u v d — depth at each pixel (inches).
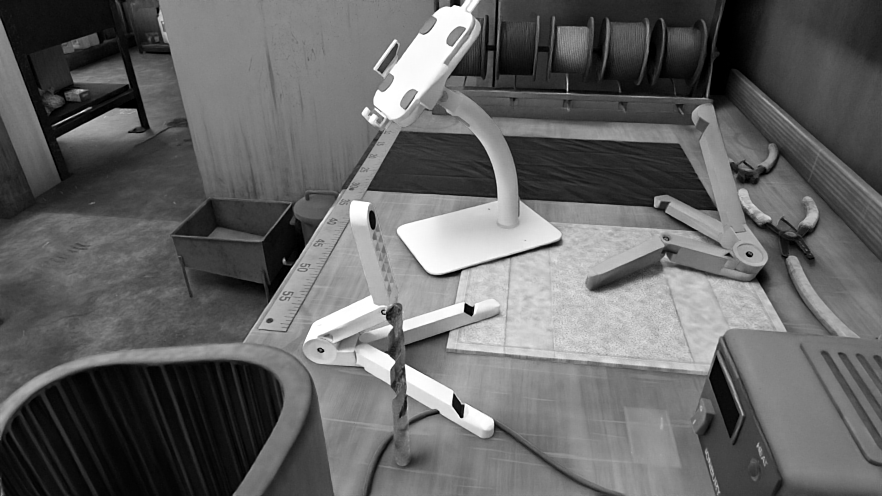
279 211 79.48
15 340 69.12
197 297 76.36
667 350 18.89
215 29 71.85
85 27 111.22
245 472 10.42
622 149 34.09
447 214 26.81
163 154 118.99
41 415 8.52
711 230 23.77
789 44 35.07
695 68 37.88
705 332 19.64
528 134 36.40
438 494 14.60
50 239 89.66
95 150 121.27
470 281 22.35
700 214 25.17
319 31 70.15
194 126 79.32
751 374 12.96
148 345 68.23
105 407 9.21
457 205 28.17
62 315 73.24
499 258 23.74
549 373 18.26
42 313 73.62
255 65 73.54
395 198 28.87
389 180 30.62
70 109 112.35
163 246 87.59
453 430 16.35
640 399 17.29
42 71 119.44
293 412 7.94
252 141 79.24
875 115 26.05
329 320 18.35
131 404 9.31
